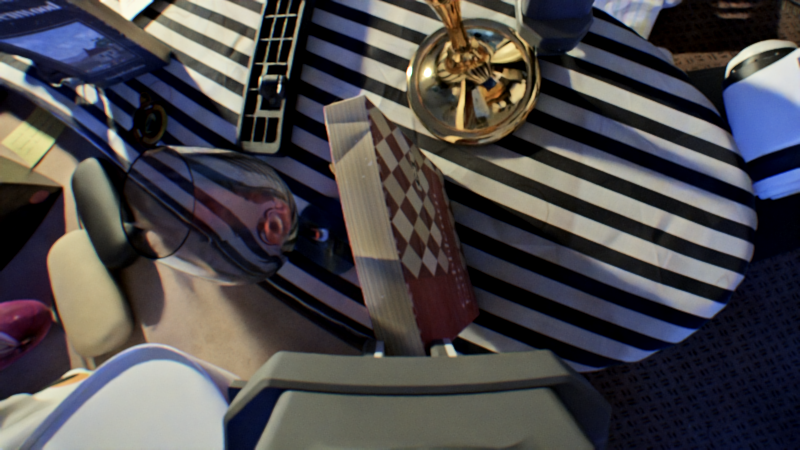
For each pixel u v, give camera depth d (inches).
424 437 3.76
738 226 15.10
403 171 10.40
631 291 14.80
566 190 16.02
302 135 17.26
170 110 18.02
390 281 7.89
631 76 17.06
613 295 14.81
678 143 16.21
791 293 40.89
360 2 18.77
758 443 36.35
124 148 17.65
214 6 19.45
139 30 16.62
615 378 40.20
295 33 17.45
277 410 3.92
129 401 12.73
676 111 16.54
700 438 37.17
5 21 13.11
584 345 14.36
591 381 40.31
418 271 8.91
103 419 12.60
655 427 38.10
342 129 8.79
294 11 18.33
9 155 20.53
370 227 8.20
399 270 7.94
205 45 18.87
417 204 10.80
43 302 17.89
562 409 4.39
